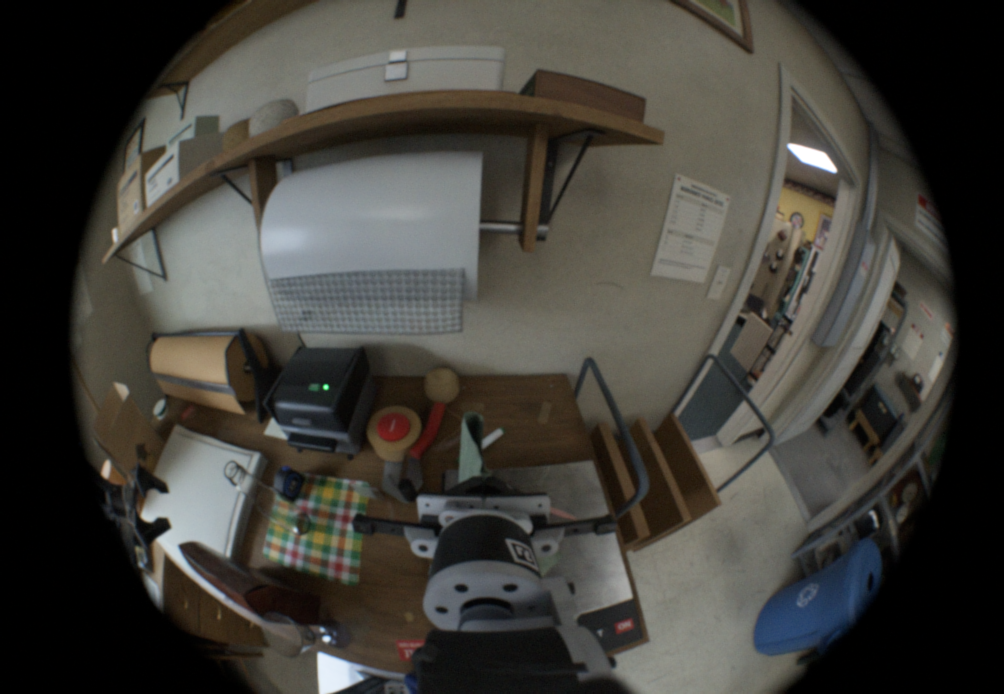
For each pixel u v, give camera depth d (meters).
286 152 0.278
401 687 0.245
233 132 0.178
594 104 0.238
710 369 2.352
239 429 0.479
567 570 0.335
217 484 0.310
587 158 0.472
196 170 0.139
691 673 0.349
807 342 0.980
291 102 0.204
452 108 0.209
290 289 0.293
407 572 0.343
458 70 0.204
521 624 0.067
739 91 0.321
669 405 1.050
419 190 0.263
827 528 0.635
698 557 0.951
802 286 3.046
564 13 0.252
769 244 2.830
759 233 0.577
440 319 0.671
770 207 0.519
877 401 1.061
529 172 0.330
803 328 0.973
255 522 0.312
